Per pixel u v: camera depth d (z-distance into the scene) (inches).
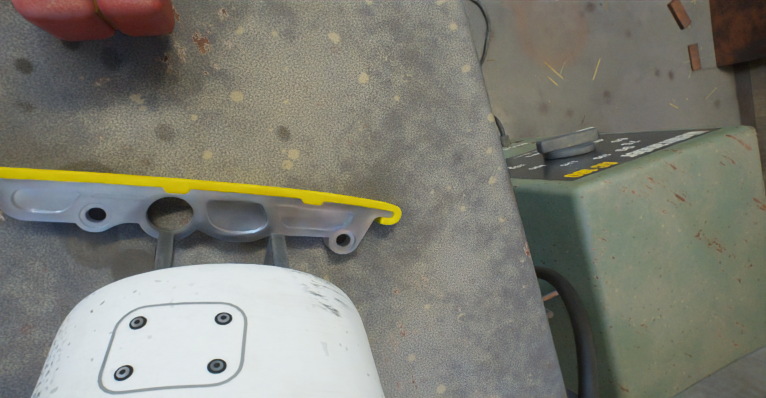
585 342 10.34
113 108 6.10
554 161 28.09
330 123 7.20
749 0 55.62
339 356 4.25
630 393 23.68
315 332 4.30
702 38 58.44
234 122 6.68
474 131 8.17
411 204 7.85
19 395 6.03
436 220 8.06
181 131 6.43
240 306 4.18
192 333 3.87
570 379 26.96
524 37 48.47
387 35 7.41
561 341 26.36
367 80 7.35
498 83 47.82
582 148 28.06
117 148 6.16
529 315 9.01
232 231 6.59
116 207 5.94
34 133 5.80
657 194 23.00
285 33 6.82
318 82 7.07
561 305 25.13
